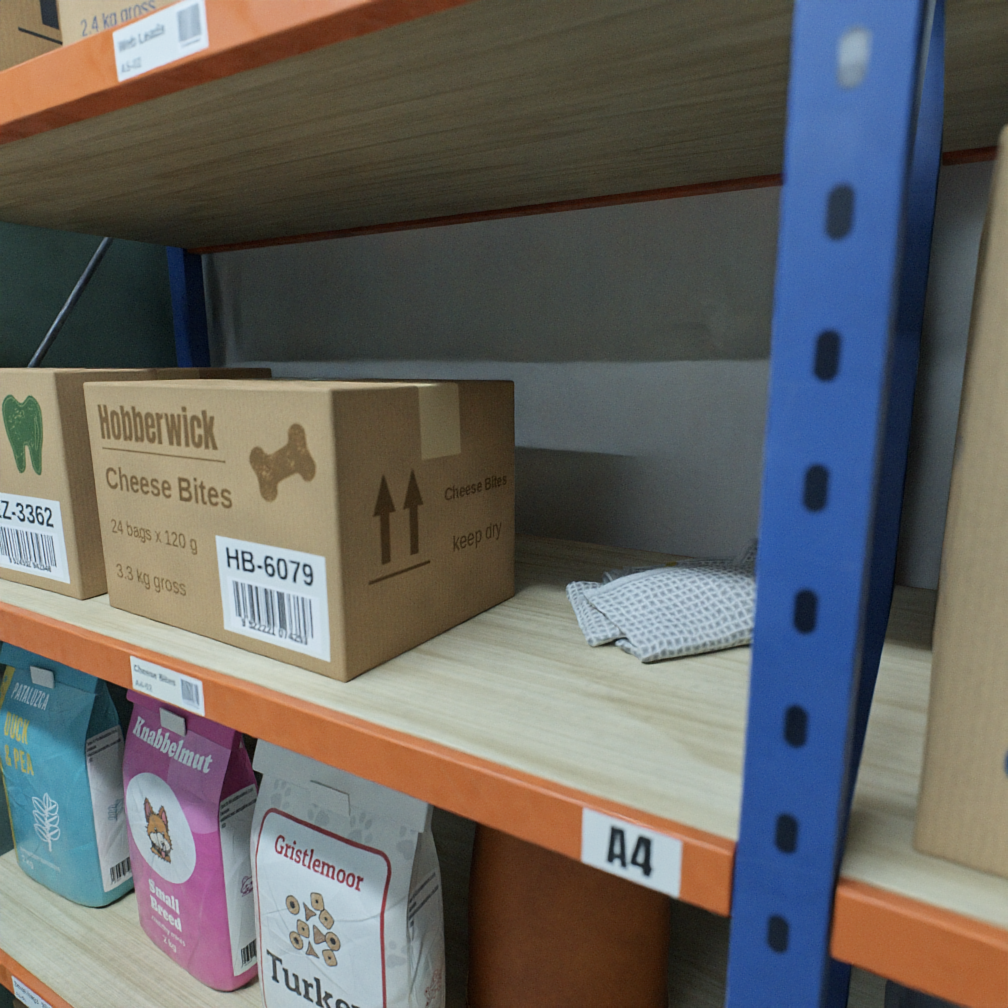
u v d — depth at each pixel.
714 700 0.464
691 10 0.362
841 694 0.284
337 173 0.673
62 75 0.469
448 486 0.560
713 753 0.401
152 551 0.591
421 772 0.413
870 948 0.298
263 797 0.666
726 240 0.765
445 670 0.510
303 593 0.498
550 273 0.875
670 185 0.722
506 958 0.684
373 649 0.508
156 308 1.164
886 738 0.417
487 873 0.680
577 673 0.505
